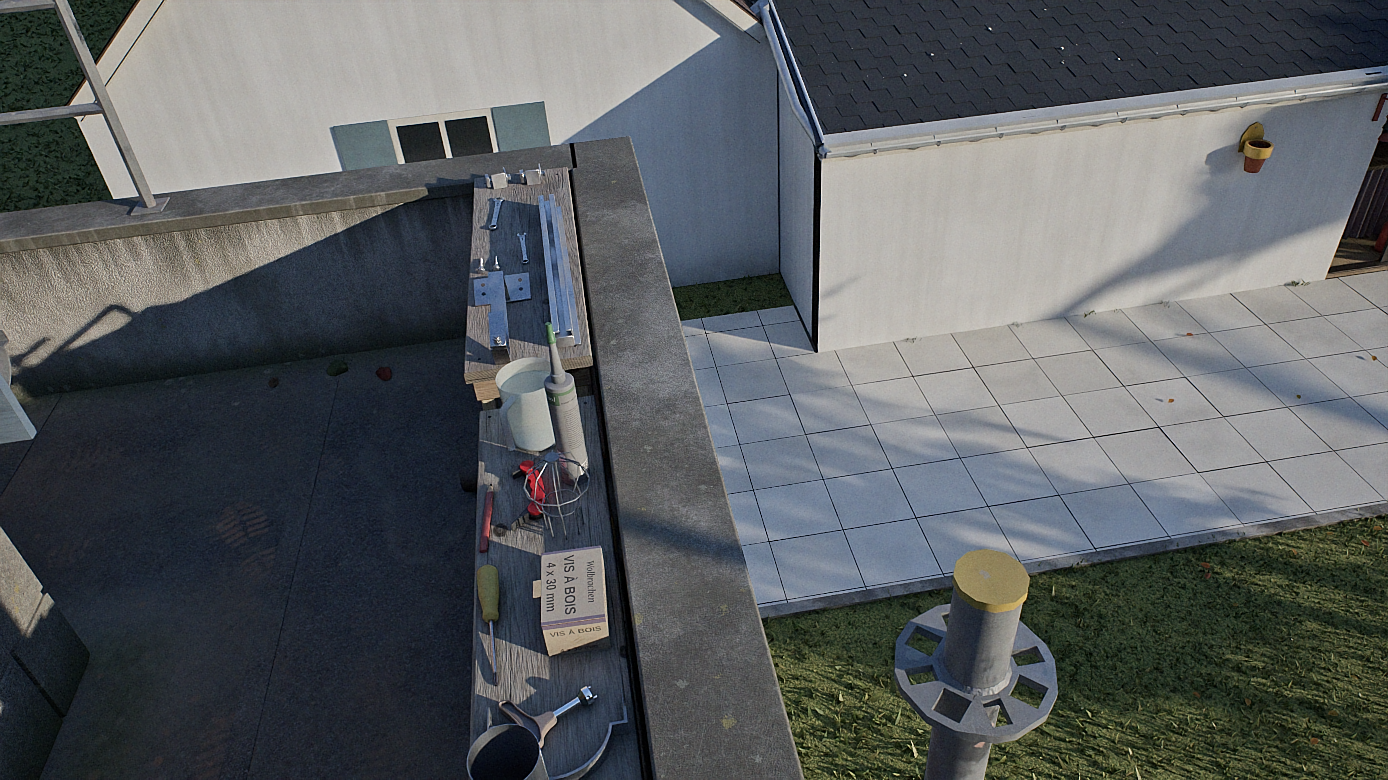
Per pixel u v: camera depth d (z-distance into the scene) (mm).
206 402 2735
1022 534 7499
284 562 2214
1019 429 8475
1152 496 7731
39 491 2472
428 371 2787
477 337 1967
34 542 2323
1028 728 699
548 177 2557
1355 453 7976
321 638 2034
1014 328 9707
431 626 2041
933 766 810
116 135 2473
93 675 1995
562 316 1965
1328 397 8558
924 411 8757
